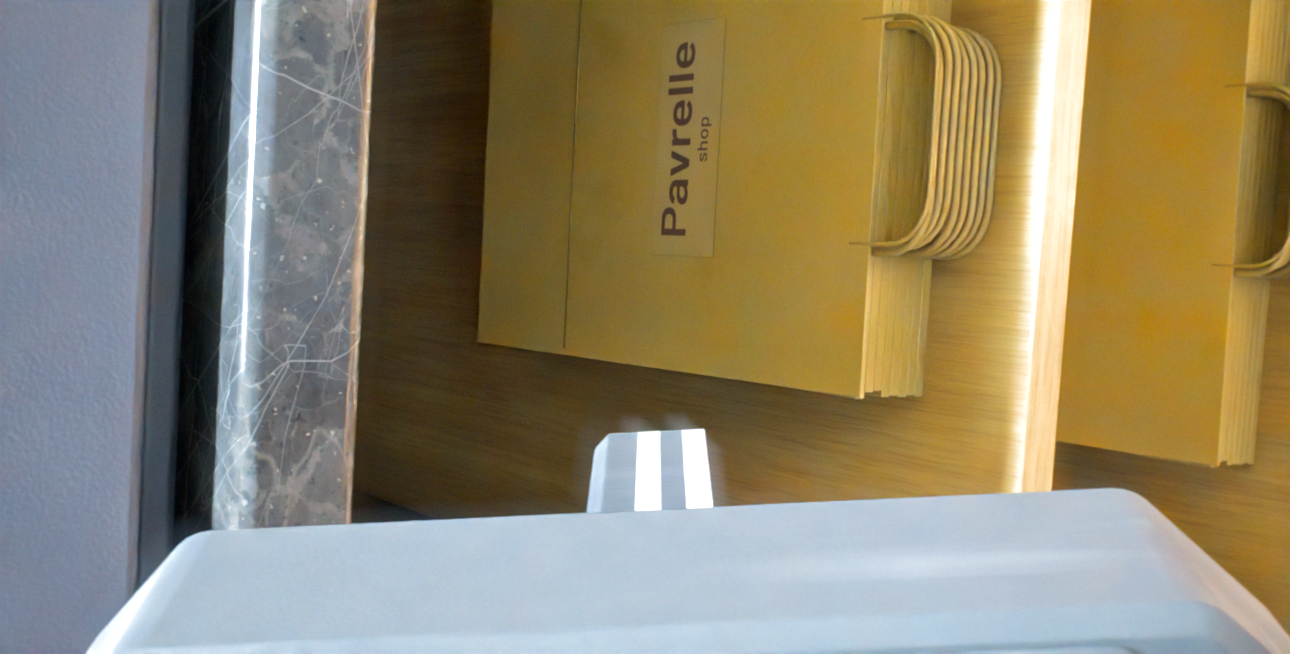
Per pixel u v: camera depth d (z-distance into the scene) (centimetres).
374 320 91.7
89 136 31.5
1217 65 68.9
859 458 59.7
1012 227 53.9
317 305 33.9
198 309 34.9
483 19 82.1
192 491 35.1
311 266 33.7
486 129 81.7
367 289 92.4
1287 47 69.7
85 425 32.0
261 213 33.0
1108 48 73.4
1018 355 53.6
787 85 57.8
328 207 33.8
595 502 18.4
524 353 78.7
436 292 85.8
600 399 73.4
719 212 60.9
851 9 55.1
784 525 14.2
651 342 64.3
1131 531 13.7
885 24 54.1
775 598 12.9
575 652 12.5
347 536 14.5
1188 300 69.9
